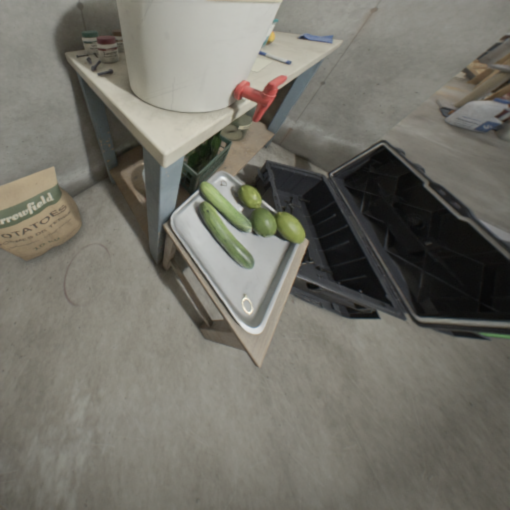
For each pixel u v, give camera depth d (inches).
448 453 17.60
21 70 21.42
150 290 27.03
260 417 18.95
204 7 7.16
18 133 24.87
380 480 16.55
